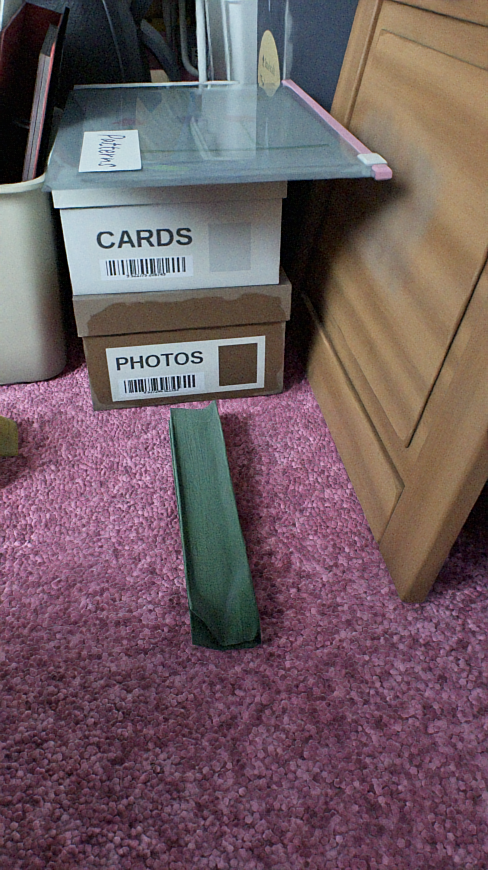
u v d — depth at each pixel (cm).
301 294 75.5
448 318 45.1
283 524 55.1
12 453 61.7
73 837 36.2
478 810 37.3
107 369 64.9
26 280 64.2
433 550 45.0
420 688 43.2
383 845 35.7
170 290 61.5
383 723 41.3
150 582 50.1
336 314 65.1
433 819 36.8
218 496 55.9
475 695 42.9
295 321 76.7
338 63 77.1
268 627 47.0
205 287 61.7
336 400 62.7
